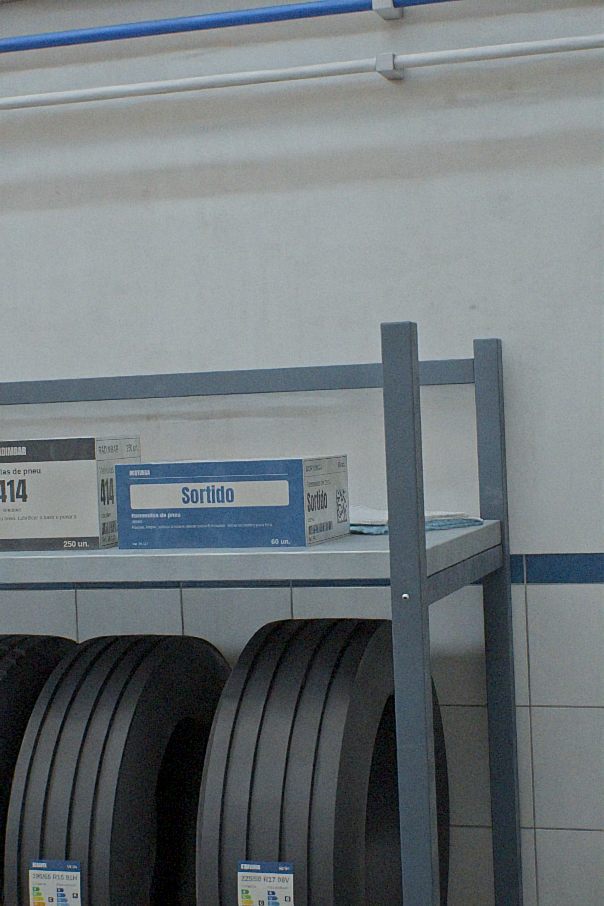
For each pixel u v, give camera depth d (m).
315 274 2.804
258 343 2.838
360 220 2.778
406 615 2.102
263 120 2.821
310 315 2.809
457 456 2.743
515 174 2.699
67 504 2.372
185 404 2.880
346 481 2.438
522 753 2.728
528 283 2.699
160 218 2.882
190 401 2.877
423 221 2.747
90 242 2.922
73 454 2.368
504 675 2.676
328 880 2.141
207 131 2.851
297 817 2.166
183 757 2.856
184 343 2.877
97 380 2.872
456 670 2.756
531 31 2.684
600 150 2.658
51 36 2.850
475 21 2.710
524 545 2.716
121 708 2.350
